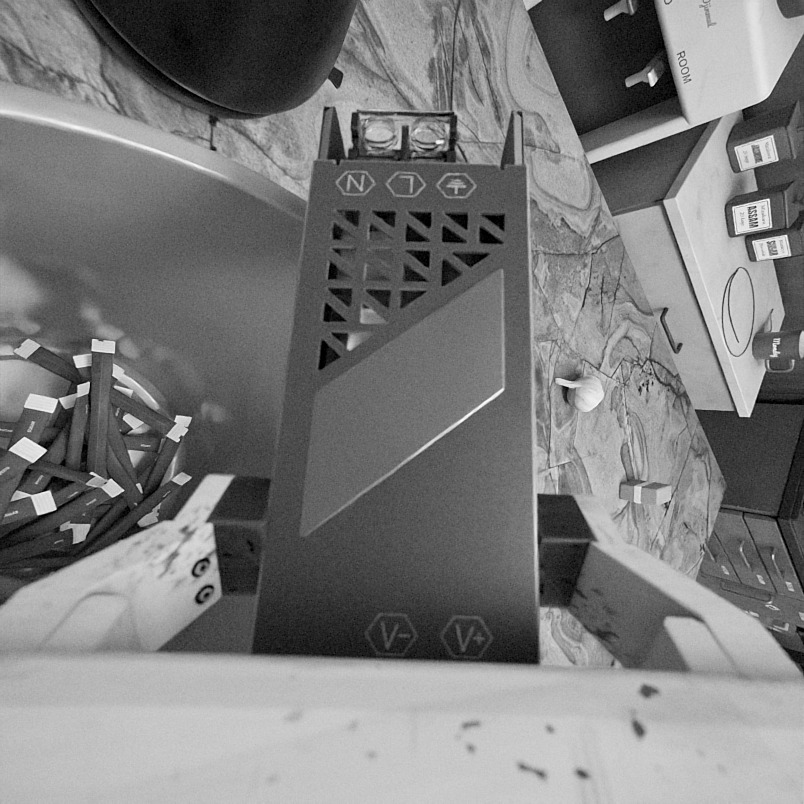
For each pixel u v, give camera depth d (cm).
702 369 119.4
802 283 134.0
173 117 37.1
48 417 25.5
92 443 31.3
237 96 33.8
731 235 105.4
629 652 7.9
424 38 52.9
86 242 16.8
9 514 25.2
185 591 7.8
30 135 10.7
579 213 74.8
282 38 30.5
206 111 36.4
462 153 57.5
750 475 155.3
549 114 68.5
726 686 5.0
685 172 92.0
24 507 25.7
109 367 30.7
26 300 23.3
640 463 93.1
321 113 45.2
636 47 86.0
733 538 164.3
